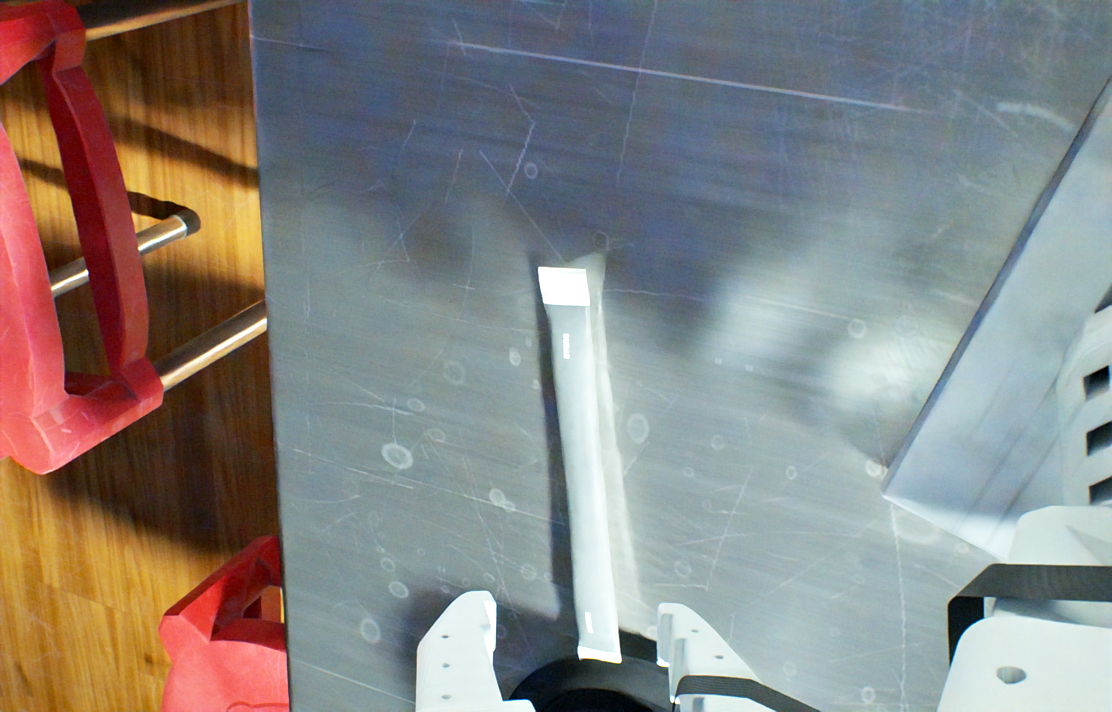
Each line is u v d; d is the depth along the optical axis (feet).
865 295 0.924
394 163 1.051
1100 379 0.803
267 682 2.789
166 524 5.091
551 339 1.033
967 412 0.881
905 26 0.843
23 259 2.648
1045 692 0.592
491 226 1.035
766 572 1.049
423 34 0.996
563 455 1.063
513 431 1.103
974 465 0.893
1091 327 0.794
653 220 0.973
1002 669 0.613
